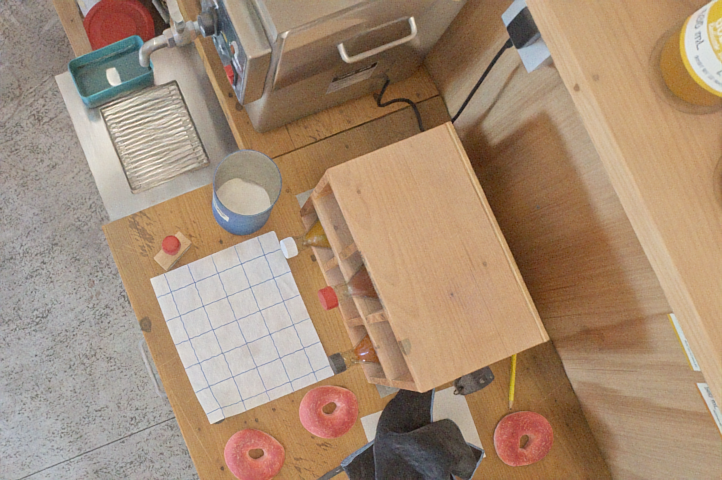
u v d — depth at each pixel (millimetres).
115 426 1718
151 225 856
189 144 1112
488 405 832
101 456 1710
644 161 392
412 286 636
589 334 755
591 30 401
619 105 396
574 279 742
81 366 1733
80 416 1720
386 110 872
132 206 1124
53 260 1762
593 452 826
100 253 1764
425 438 764
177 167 1128
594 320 735
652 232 392
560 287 776
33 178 1785
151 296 847
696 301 384
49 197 1780
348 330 831
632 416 735
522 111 715
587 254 701
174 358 839
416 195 645
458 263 638
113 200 1125
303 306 844
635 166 392
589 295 726
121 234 855
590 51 399
